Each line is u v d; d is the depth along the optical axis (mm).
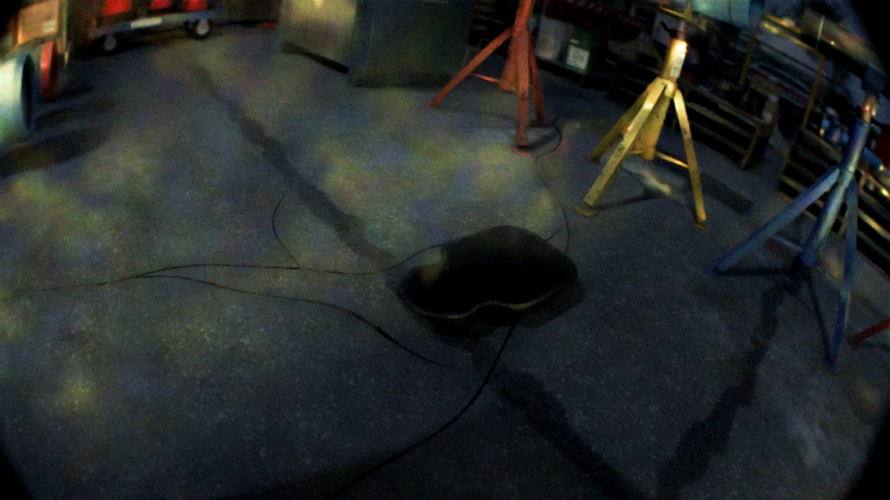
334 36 2082
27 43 1269
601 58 3778
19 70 817
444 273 845
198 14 2806
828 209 891
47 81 1172
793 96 5733
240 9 3633
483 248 962
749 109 2388
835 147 2005
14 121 858
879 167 1857
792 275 1266
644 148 1363
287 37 2517
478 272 955
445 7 1991
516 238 996
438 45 2106
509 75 1739
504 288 917
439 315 712
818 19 720
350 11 1915
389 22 1859
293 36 2453
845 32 663
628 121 1479
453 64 2238
